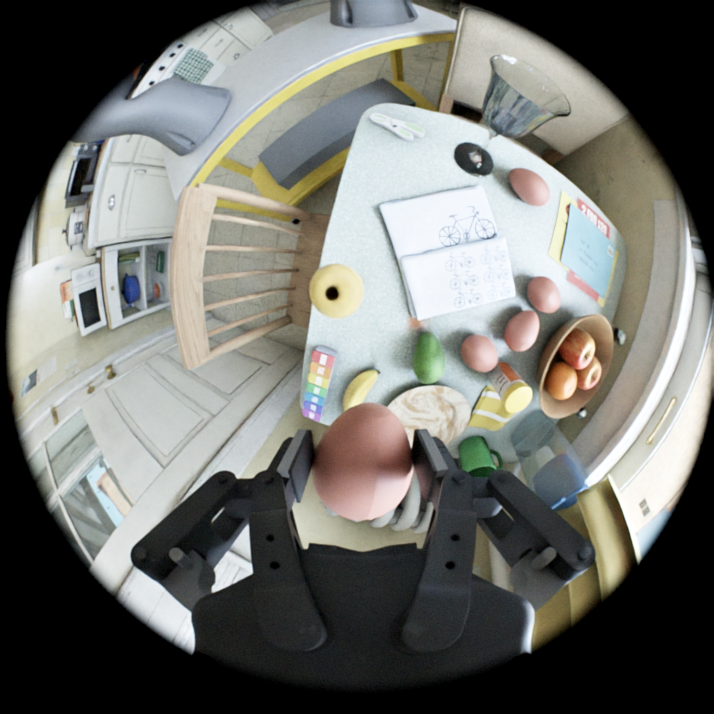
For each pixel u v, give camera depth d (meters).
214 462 0.462
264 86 0.160
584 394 0.253
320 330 0.381
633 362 0.154
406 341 0.357
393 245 0.291
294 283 0.662
